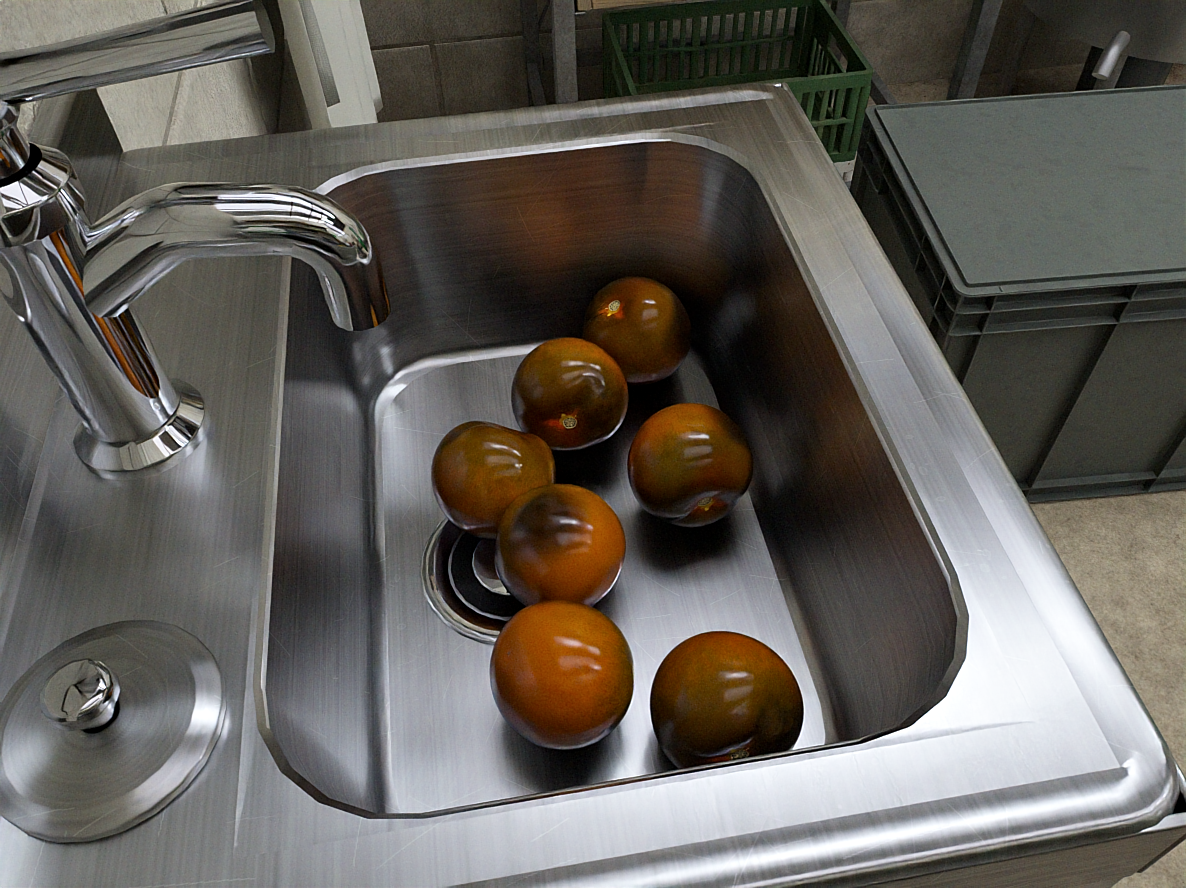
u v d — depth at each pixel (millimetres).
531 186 497
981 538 325
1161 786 268
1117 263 1108
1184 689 1219
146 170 477
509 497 440
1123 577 1327
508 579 422
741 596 454
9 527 327
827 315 400
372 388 535
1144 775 270
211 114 738
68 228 284
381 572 466
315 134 492
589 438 487
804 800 269
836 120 1624
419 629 446
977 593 311
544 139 487
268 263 428
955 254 1124
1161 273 1095
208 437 362
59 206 279
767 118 495
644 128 492
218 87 771
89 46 254
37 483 348
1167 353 1200
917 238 1188
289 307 415
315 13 848
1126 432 1316
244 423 366
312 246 302
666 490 441
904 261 1264
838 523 400
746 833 264
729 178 485
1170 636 1267
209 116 731
